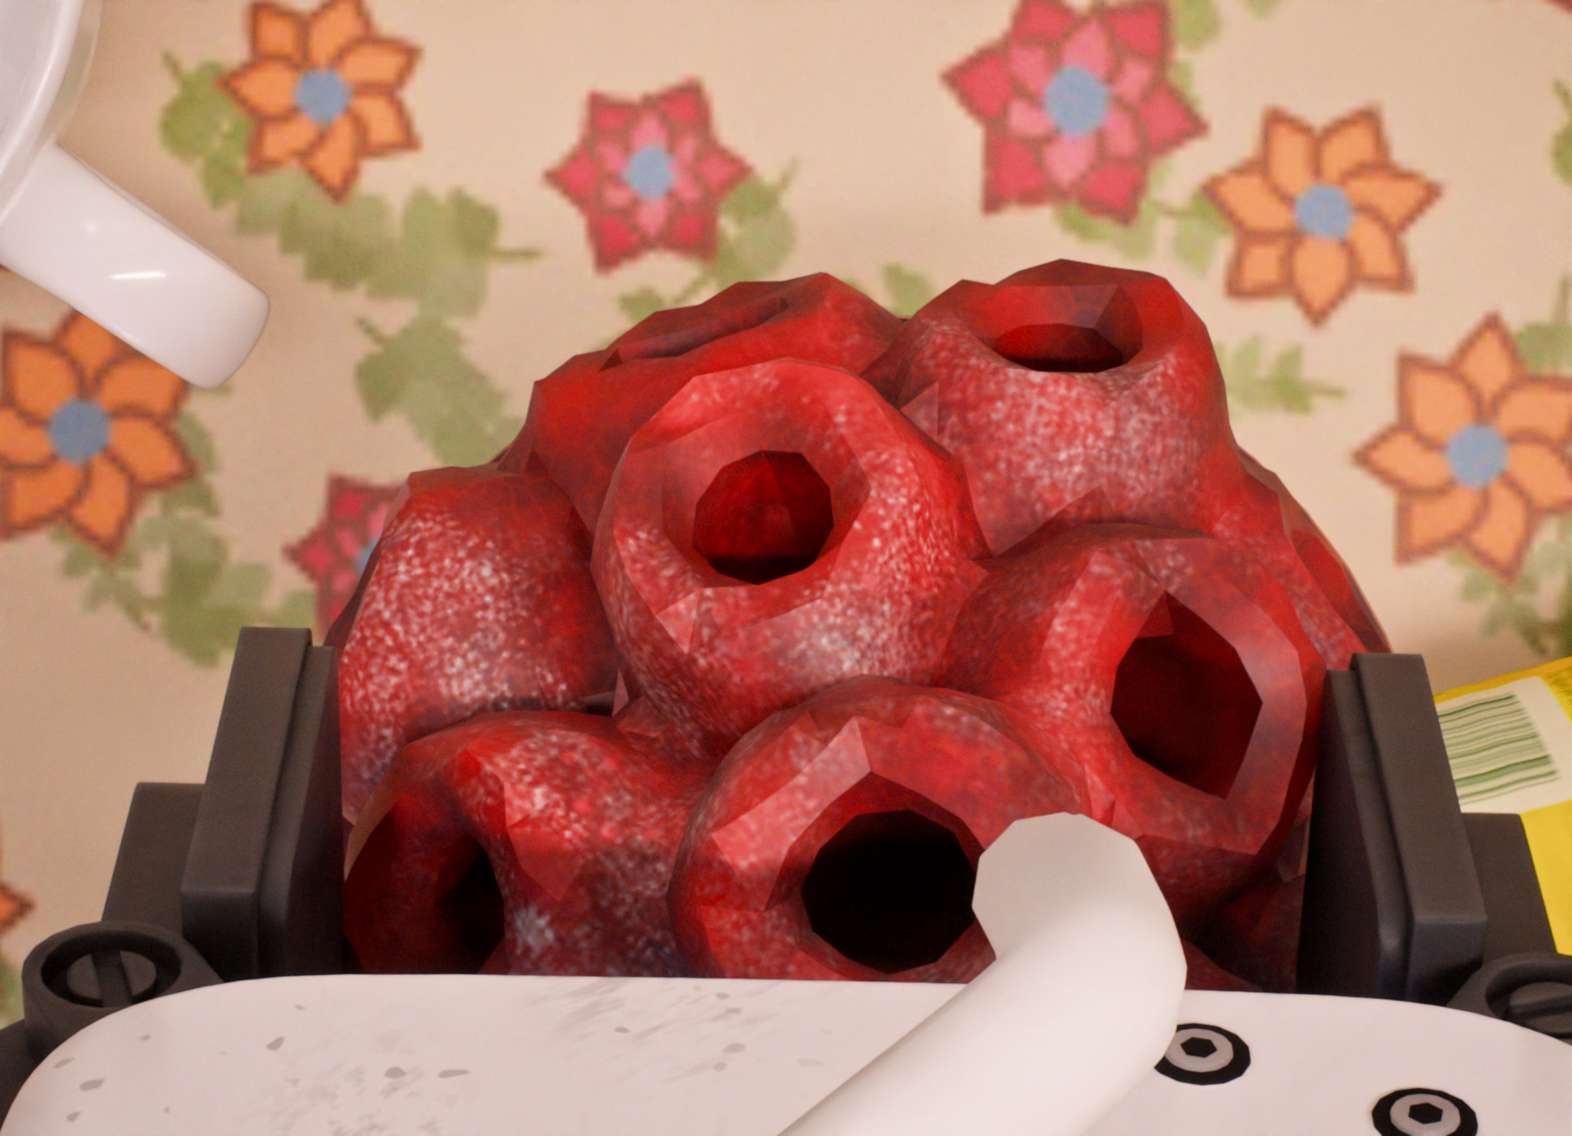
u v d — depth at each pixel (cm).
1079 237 49.2
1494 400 49.2
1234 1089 25.7
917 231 49.1
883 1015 26.3
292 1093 25.5
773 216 49.1
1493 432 49.2
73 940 29.5
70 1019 28.6
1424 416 49.2
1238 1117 25.4
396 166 49.1
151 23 49.0
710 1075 25.6
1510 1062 26.1
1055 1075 15.1
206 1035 26.0
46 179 42.8
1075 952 15.2
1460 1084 25.9
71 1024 28.5
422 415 49.1
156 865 31.3
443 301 49.1
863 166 49.1
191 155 49.0
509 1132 25.1
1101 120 49.2
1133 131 49.2
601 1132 25.1
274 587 49.0
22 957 49.0
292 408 49.0
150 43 49.0
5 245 42.9
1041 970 15.2
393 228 49.1
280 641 32.6
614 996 26.4
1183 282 49.2
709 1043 25.9
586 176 49.1
